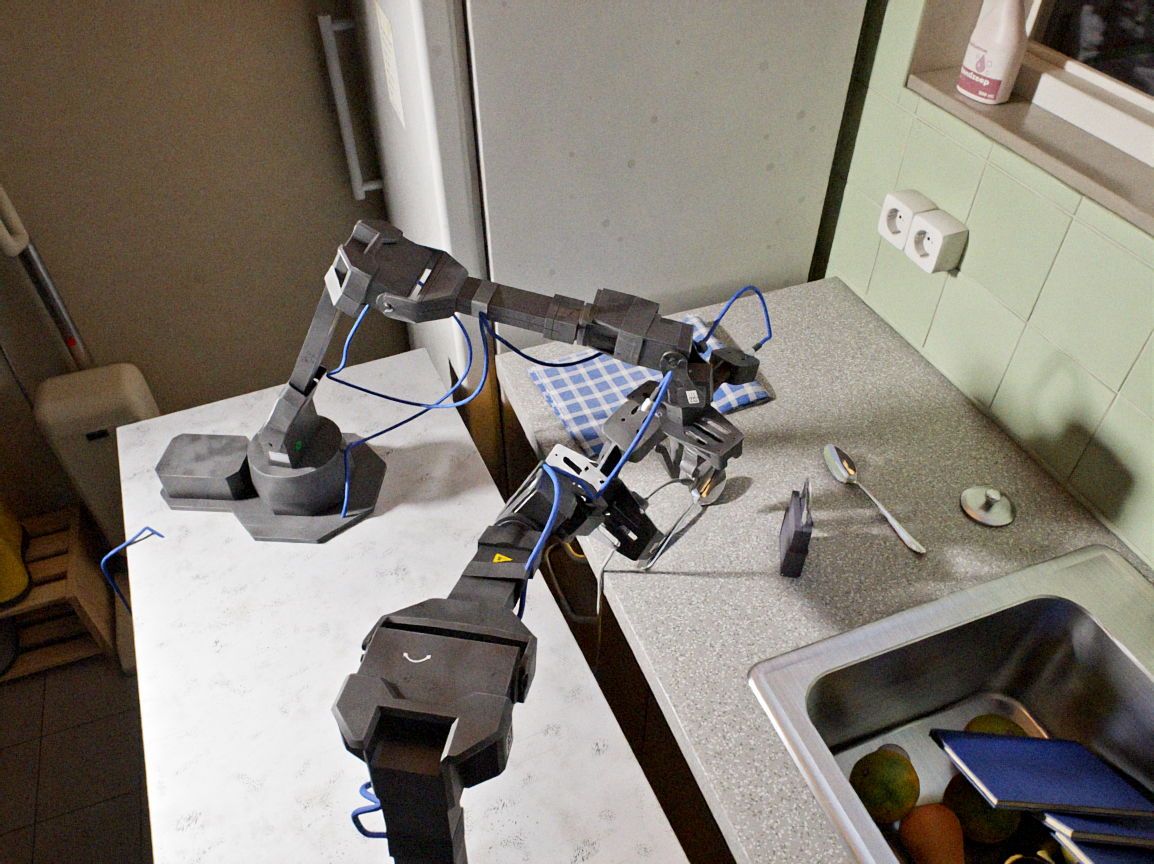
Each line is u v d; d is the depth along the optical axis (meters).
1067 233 1.041
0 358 1.739
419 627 0.545
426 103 1.088
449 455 1.249
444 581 1.087
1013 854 0.990
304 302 1.898
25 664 1.949
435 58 1.051
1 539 1.834
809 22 1.198
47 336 1.744
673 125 1.229
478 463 1.236
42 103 1.474
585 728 0.944
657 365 0.909
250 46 1.530
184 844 0.858
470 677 0.496
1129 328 0.993
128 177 1.600
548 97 1.135
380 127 1.540
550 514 0.700
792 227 1.434
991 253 1.160
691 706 0.919
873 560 1.057
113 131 1.541
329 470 1.132
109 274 1.706
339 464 1.147
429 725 0.474
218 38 1.503
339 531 1.147
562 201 1.246
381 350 2.055
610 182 1.254
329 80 1.613
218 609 1.059
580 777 0.904
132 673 1.971
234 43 1.518
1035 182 1.064
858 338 1.376
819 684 0.952
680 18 1.128
